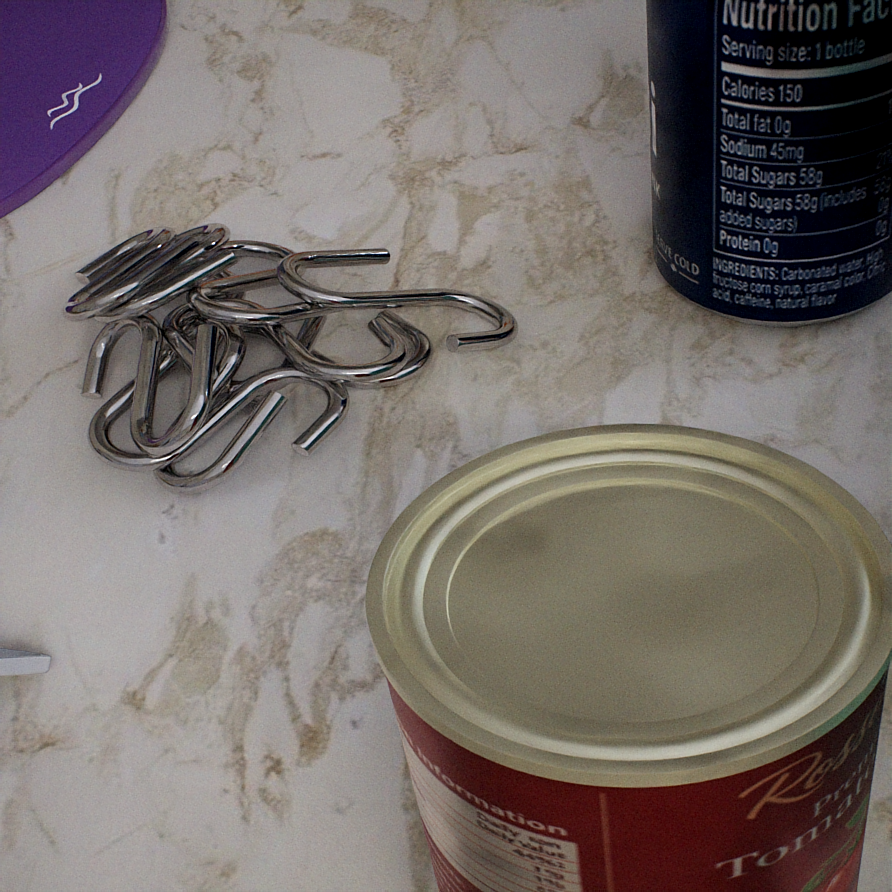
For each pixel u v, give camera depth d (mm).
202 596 438
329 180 541
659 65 435
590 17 587
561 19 588
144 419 461
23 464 472
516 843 295
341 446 468
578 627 290
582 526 304
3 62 585
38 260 527
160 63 588
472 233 520
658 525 303
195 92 576
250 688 419
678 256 476
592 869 294
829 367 474
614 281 502
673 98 437
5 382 493
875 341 479
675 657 285
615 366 480
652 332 487
